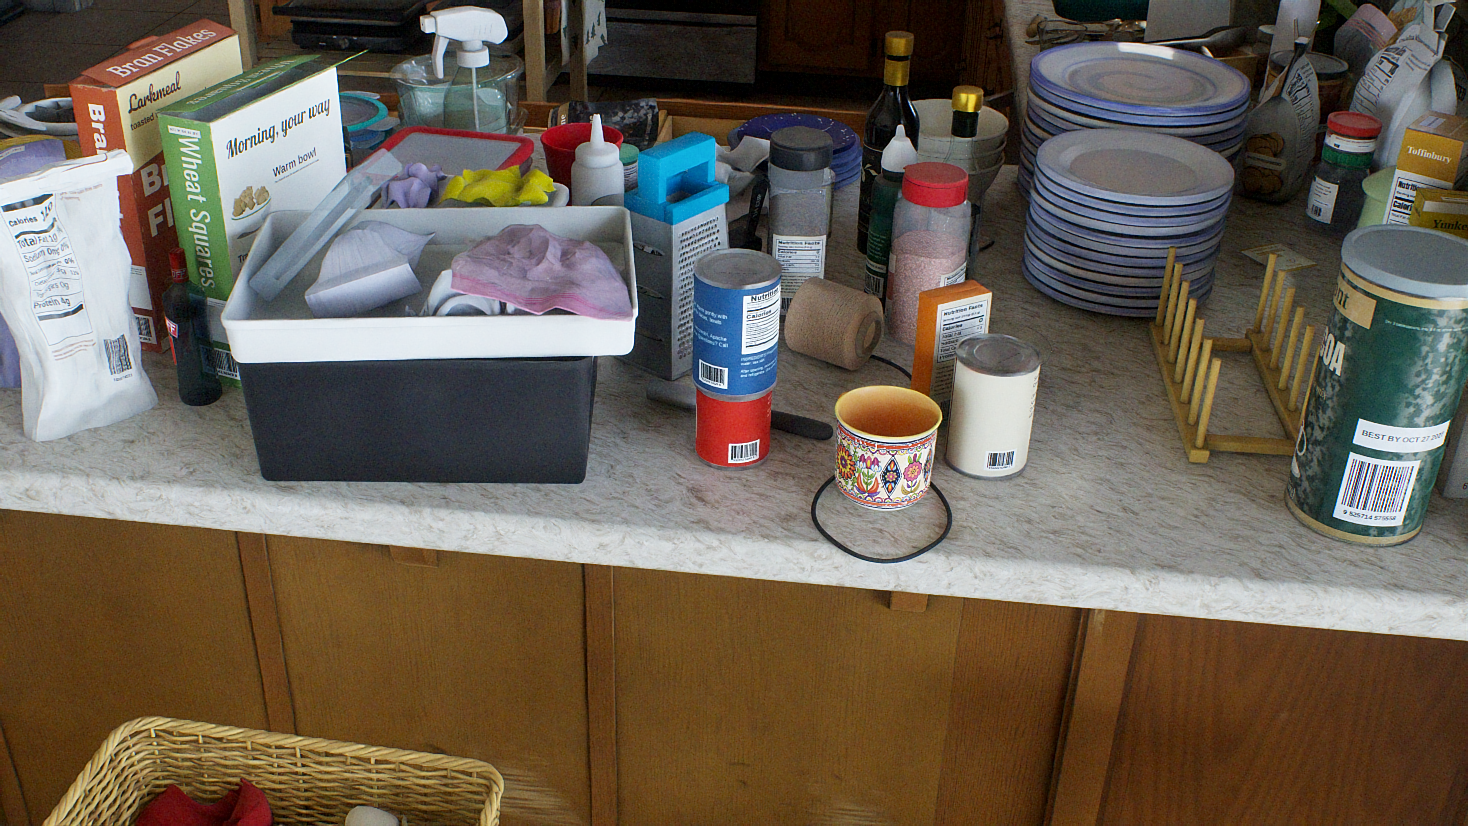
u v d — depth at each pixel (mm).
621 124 2014
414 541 1317
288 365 1268
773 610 1699
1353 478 1269
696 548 1286
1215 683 1657
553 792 1880
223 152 1363
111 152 1316
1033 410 1365
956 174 1523
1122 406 1497
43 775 1976
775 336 1328
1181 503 1347
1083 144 1725
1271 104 1940
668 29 4971
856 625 1696
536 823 1910
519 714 1821
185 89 1495
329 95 1490
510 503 1319
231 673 1843
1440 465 1373
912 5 4901
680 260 1472
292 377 1277
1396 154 1891
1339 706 1654
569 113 1992
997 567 1264
